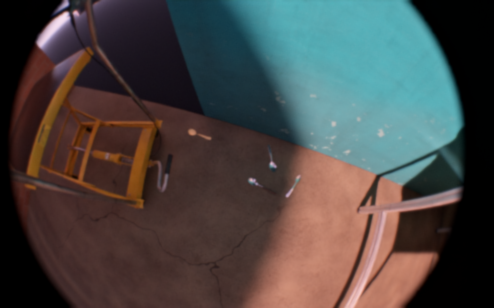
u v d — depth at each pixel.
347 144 0.632
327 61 0.337
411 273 0.436
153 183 0.773
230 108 0.740
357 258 0.589
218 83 0.596
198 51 0.462
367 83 0.326
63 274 0.472
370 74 0.297
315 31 0.276
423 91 0.212
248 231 0.688
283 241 0.664
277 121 0.701
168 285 0.580
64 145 0.880
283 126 0.720
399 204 0.395
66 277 0.469
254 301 0.553
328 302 0.508
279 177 0.773
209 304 0.547
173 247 0.660
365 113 0.425
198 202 0.740
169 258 0.638
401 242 0.567
